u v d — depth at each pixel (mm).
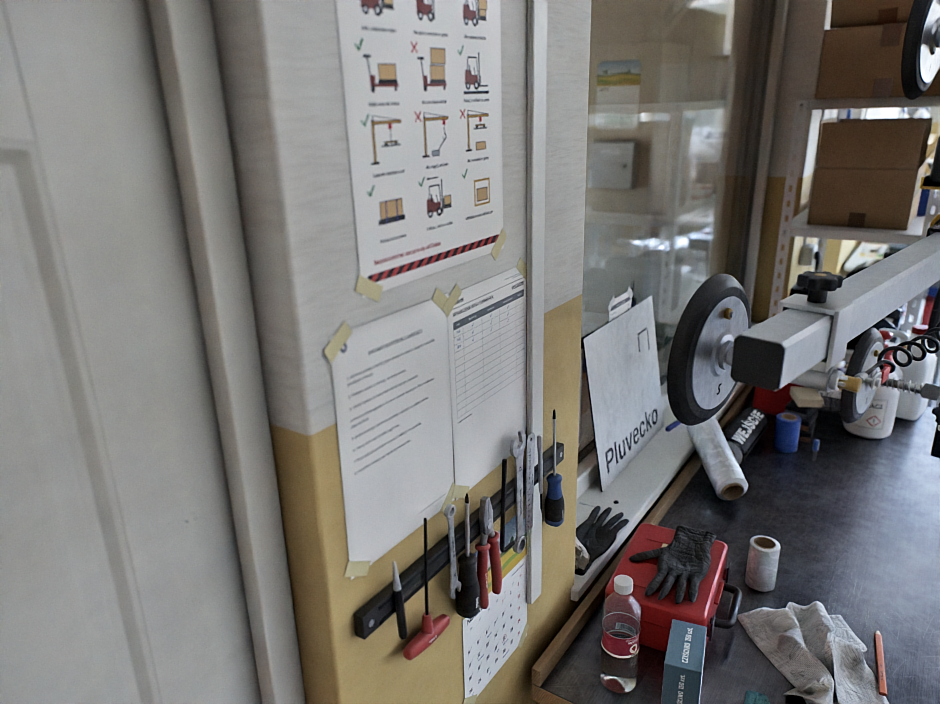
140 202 635
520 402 1116
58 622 642
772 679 1293
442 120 829
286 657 849
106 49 589
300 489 772
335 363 747
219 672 808
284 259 676
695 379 1002
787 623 1398
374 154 743
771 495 1877
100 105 593
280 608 826
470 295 942
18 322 573
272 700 851
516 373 1089
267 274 695
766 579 1503
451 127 845
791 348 821
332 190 703
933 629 1406
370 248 762
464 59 844
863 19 2135
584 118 1134
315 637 842
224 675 815
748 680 1292
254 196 672
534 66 960
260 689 859
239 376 718
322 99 672
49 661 641
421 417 895
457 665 1089
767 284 2992
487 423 1038
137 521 687
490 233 957
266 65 616
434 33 791
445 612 1031
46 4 548
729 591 1461
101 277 617
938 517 1768
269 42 613
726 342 1029
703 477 1971
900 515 1779
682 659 1200
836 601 1486
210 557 768
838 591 1515
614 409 1834
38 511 609
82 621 661
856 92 2187
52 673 646
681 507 1831
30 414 590
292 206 664
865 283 1046
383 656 917
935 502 1831
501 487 1111
